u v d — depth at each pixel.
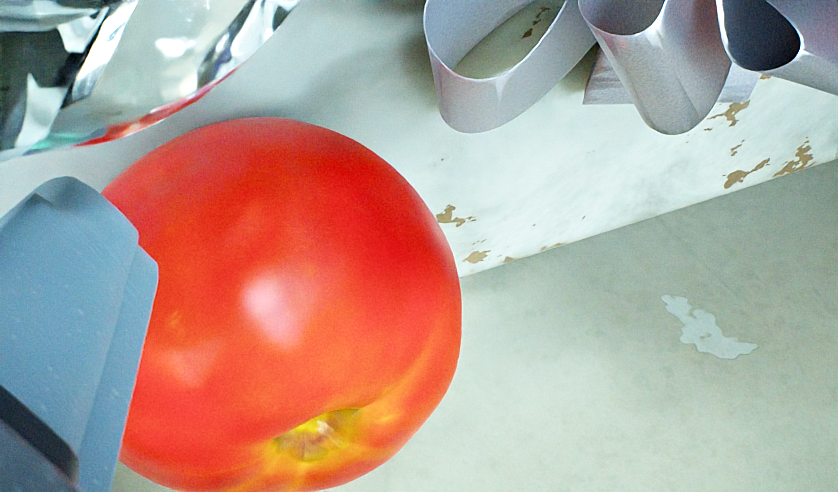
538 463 0.285
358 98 0.192
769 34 0.161
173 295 0.144
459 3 0.171
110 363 0.073
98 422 0.066
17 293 0.067
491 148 0.220
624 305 0.314
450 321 0.170
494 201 0.237
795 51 0.164
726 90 0.206
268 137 0.157
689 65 0.164
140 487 0.275
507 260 0.261
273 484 0.170
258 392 0.146
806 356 0.308
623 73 0.164
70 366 0.065
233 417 0.147
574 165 0.238
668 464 0.288
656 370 0.303
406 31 0.183
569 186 0.244
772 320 0.314
